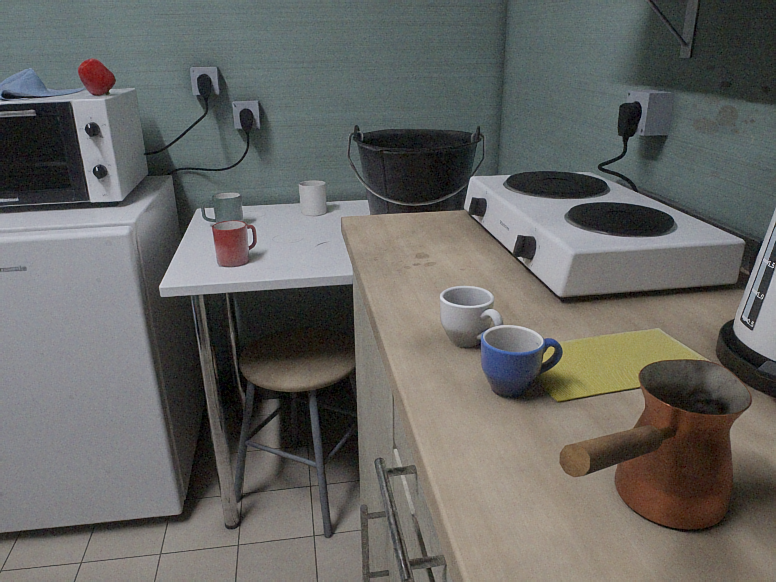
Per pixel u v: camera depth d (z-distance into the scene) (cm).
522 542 42.1
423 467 50.8
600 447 31.0
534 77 167.8
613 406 57.7
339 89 184.8
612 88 128.0
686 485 41.6
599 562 40.4
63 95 148.2
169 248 172.0
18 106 134.4
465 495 46.6
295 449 195.2
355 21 178.1
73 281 132.9
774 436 52.8
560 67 151.4
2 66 166.7
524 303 80.2
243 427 164.3
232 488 158.8
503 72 191.1
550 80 157.8
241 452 166.7
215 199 162.9
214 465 187.9
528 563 40.4
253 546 157.4
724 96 94.8
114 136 143.1
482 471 49.2
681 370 46.0
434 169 135.1
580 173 120.6
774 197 86.3
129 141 156.6
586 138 141.1
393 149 132.3
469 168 142.8
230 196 169.6
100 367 141.8
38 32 165.0
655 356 66.0
